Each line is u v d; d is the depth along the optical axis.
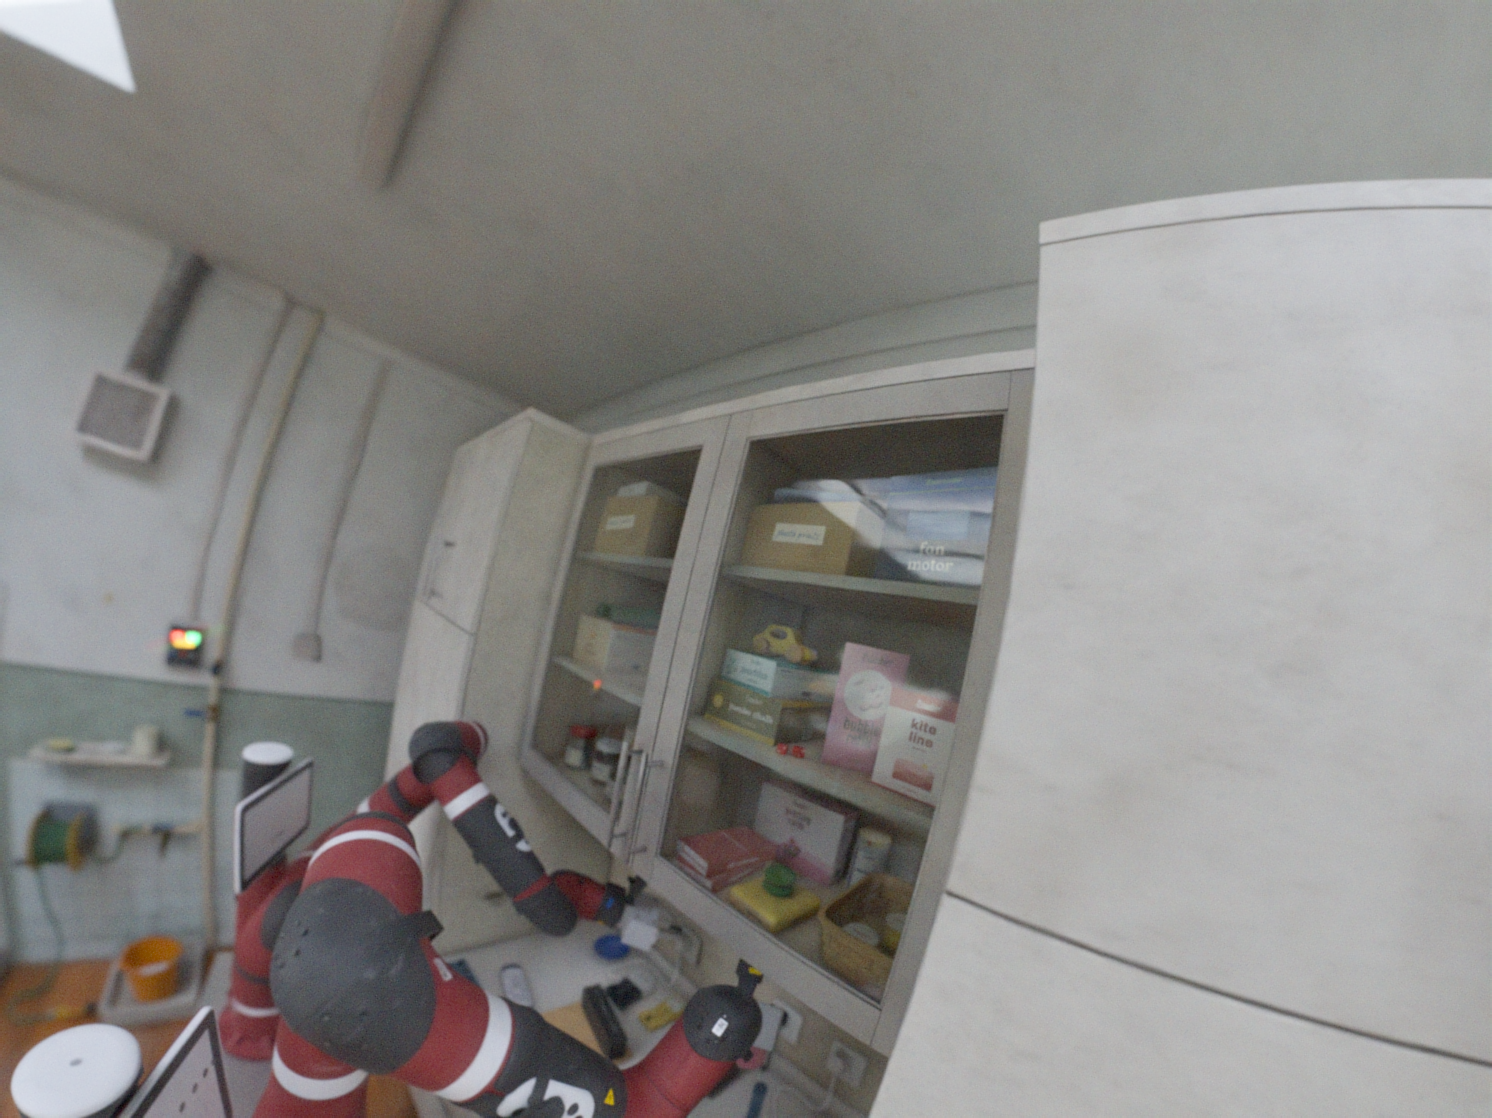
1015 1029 0.237
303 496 1.386
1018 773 0.276
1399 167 0.311
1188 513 0.240
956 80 0.475
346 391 1.441
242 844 0.478
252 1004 0.484
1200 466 0.239
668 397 1.636
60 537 0.747
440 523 1.366
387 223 0.868
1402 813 0.146
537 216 0.862
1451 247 0.141
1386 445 0.172
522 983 0.909
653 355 1.436
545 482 1.051
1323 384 0.196
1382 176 0.335
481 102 0.571
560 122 0.622
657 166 0.716
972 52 0.430
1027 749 0.276
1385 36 0.199
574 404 1.939
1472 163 0.244
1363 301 0.179
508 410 2.001
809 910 0.675
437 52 0.466
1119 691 0.250
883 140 0.600
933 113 0.534
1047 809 0.261
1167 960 0.200
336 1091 0.279
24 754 0.663
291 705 1.416
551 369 1.630
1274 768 0.191
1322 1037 0.140
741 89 0.549
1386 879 0.144
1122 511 0.265
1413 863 0.137
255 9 0.314
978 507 0.576
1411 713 0.152
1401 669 0.158
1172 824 0.217
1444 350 0.149
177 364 0.955
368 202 0.791
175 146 0.509
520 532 1.019
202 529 1.116
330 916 0.220
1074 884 0.241
